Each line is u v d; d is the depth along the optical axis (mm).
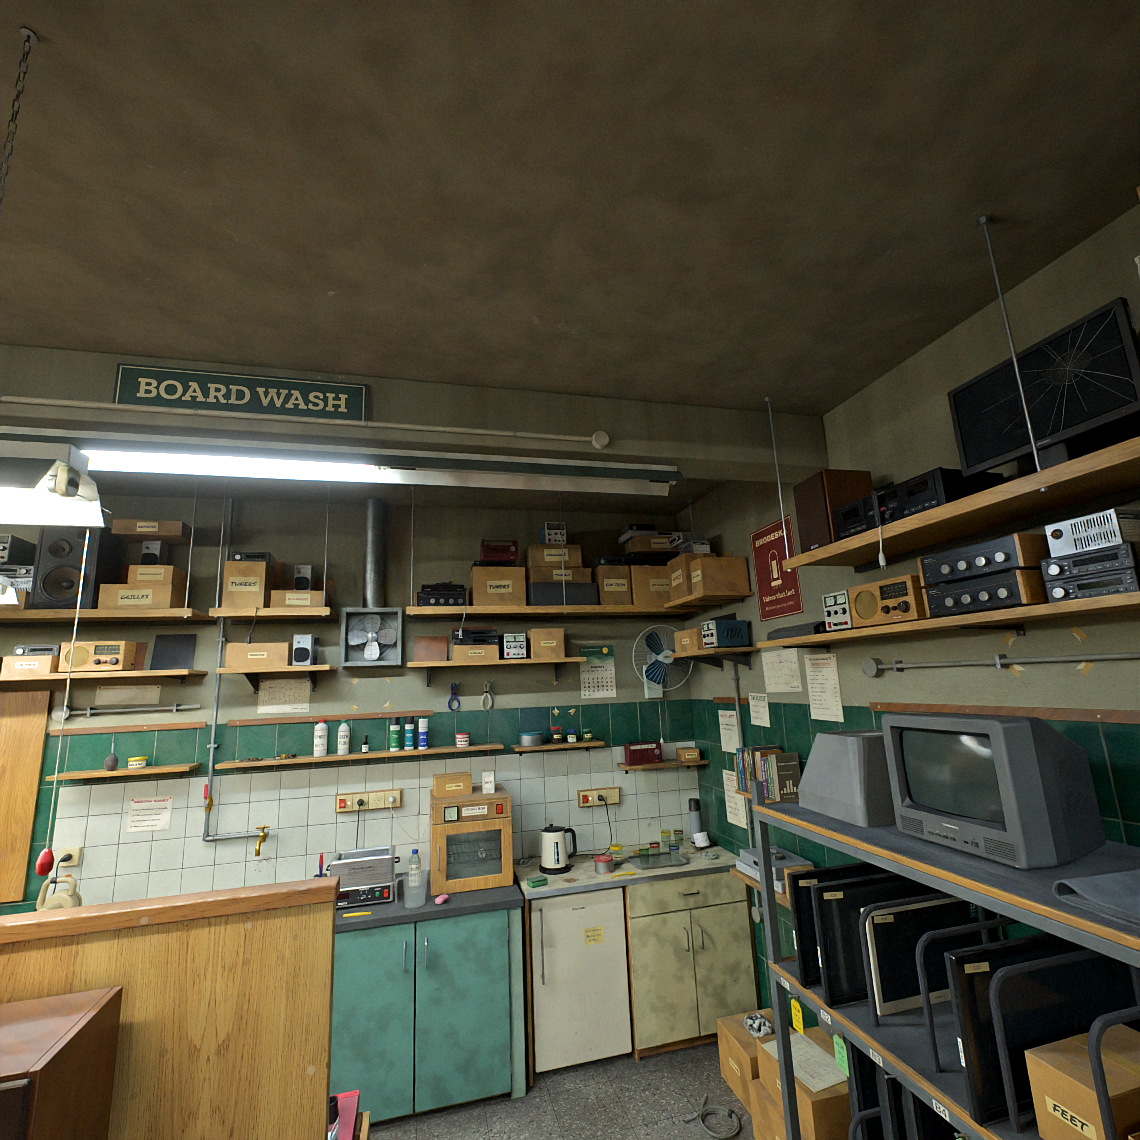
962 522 1695
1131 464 1248
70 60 1018
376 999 2506
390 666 3370
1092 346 1326
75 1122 776
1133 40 1058
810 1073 2151
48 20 957
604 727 3614
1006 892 1175
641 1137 2331
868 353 2073
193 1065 913
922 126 1210
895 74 1101
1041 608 1391
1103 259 1514
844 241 1525
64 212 1333
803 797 1970
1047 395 1420
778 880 2497
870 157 1278
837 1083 2092
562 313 1775
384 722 3299
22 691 2888
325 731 3112
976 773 1374
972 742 1391
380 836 3170
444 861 2832
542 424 2216
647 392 2289
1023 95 1153
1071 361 1368
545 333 1873
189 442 1961
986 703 1817
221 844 2979
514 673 3542
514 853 3325
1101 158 1305
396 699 3341
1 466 778
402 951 2568
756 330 1905
